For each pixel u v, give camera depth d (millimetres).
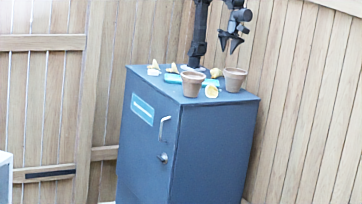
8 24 2997
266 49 2959
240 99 2852
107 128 3562
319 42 2639
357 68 2456
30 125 3247
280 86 2885
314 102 2689
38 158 3339
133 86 3087
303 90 2747
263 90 2998
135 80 3064
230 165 2969
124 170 3235
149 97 2945
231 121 2875
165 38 3544
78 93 3324
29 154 3303
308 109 2725
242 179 3042
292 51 2796
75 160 3464
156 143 2909
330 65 2589
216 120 2829
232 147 2935
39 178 3357
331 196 2632
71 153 3431
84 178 3504
